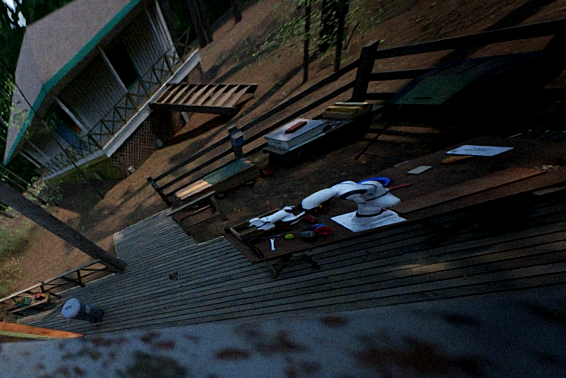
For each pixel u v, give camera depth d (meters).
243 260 2.717
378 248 1.950
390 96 2.570
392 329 0.315
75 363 0.502
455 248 1.658
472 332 0.280
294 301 2.103
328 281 2.032
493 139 1.439
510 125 1.824
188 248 3.453
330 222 1.761
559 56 1.384
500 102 1.572
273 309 2.174
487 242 1.578
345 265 2.026
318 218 1.842
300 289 2.134
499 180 1.292
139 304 3.370
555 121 1.475
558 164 1.197
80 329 3.898
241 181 3.441
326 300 1.954
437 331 0.294
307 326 0.361
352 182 1.324
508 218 1.515
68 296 4.909
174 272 3.321
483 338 0.273
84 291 4.623
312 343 0.342
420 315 0.313
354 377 0.296
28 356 0.581
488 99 1.602
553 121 1.481
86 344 0.528
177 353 0.420
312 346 0.340
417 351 0.289
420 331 0.301
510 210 1.356
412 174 1.607
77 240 3.273
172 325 2.779
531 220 1.515
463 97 1.599
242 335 0.394
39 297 4.732
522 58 1.432
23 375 0.541
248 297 2.402
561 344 0.246
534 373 0.240
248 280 2.519
